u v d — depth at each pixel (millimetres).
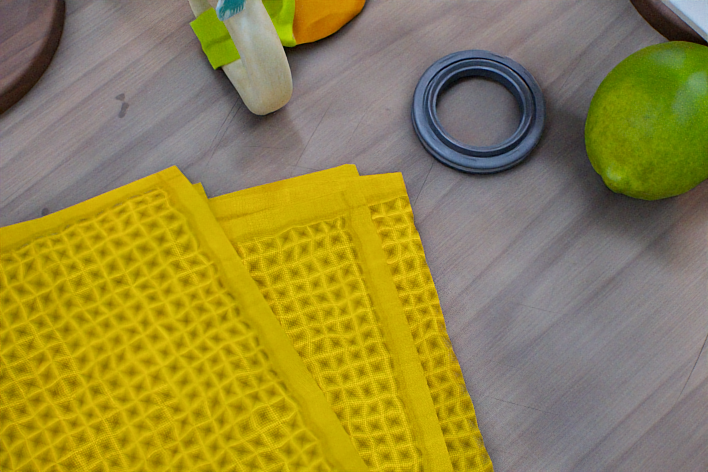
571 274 405
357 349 377
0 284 370
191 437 356
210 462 353
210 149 418
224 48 415
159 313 371
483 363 391
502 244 408
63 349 364
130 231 383
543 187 418
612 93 383
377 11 444
